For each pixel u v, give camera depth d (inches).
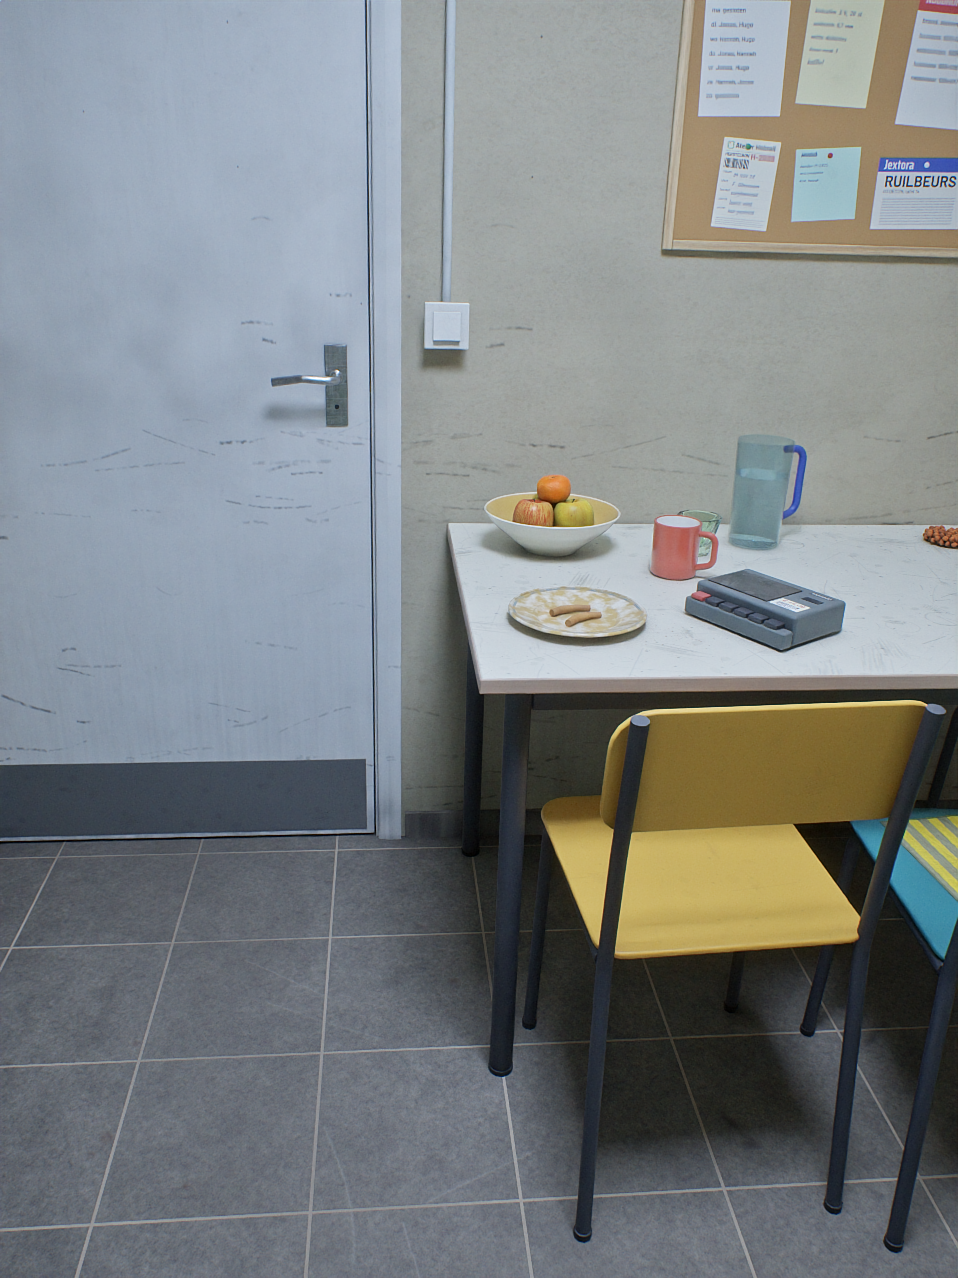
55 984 73.13
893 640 60.27
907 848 60.30
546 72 69.74
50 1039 68.30
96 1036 68.66
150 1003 71.66
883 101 71.91
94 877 84.94
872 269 76.62
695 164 72.41
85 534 79.16
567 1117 63.58
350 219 72.26
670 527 67.87
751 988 74.85
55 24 66.30
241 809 89.56
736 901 55.16
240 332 74.50
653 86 70.64
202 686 84.85
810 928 53.21
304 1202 57.59
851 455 82.03
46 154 69.08
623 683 54.44
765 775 47.78
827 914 54.34
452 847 90.54
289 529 80.41
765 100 71.22
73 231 71.01
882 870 50.66
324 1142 61.35
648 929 52.75
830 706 46.26
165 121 68.95
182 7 66.55
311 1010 71.48
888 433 81.60
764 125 71.84
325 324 74.80
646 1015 71.98
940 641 60.34
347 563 81.89
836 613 59.94
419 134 70.51
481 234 73.31
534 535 70.50
